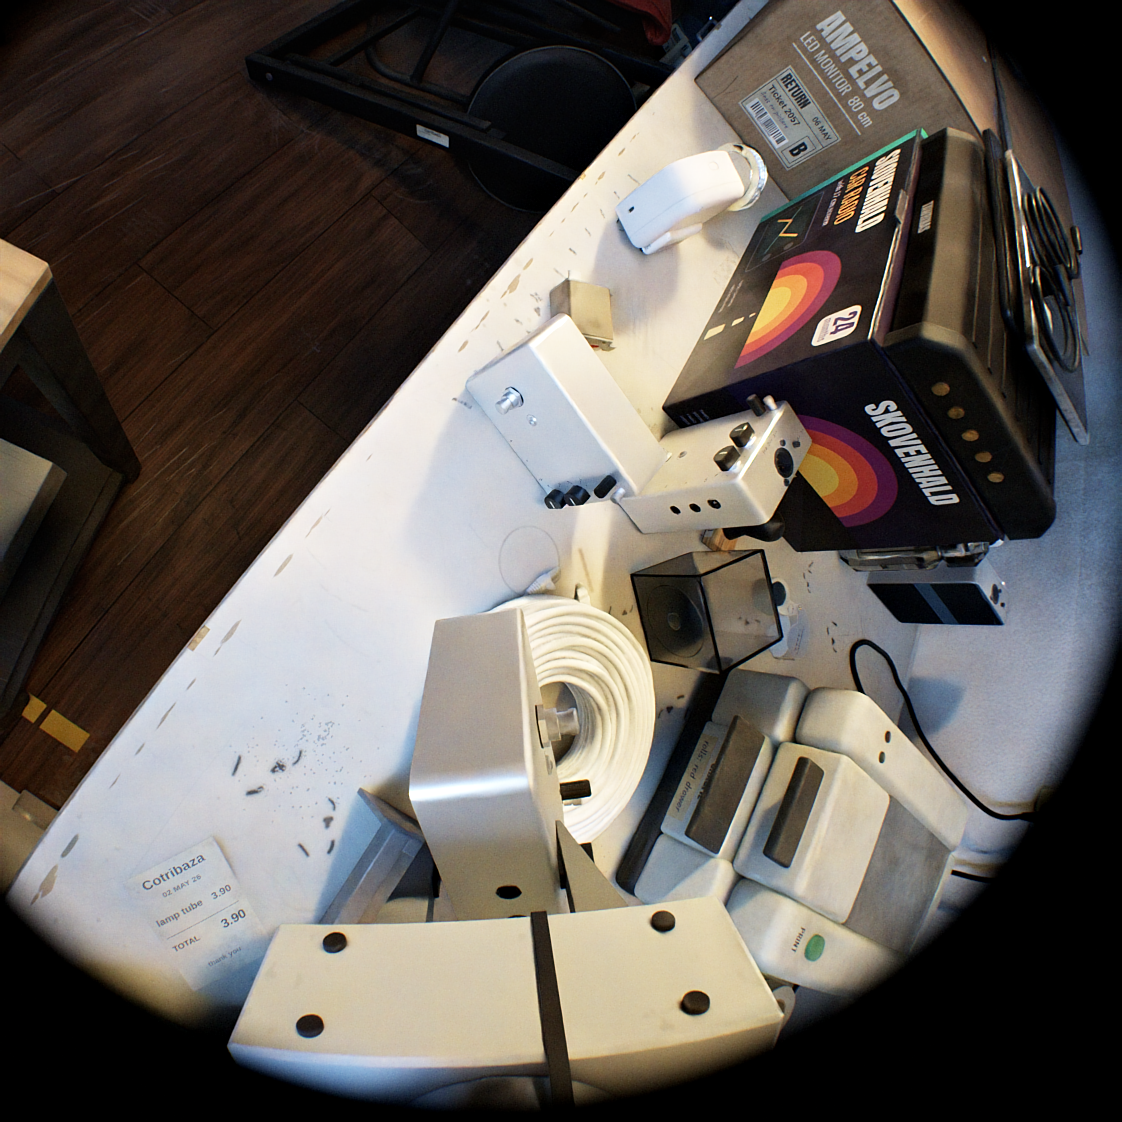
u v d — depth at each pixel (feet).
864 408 1.326
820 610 1.957
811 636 1.912
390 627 1.251
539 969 0.393
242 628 1.113
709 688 1.570
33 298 0.955
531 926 0.443
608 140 4.132
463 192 4.488
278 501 3.456
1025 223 1.351
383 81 4.322
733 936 0.406
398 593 1.272
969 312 1.152
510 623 0.804
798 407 1.443
